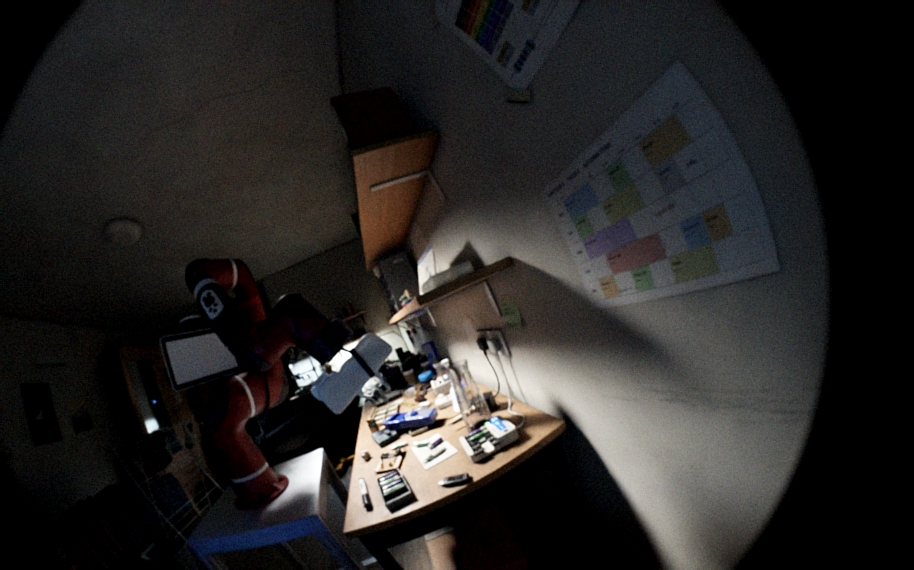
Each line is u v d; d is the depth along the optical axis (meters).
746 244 0.073
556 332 0.437
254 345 0.460
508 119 0.329
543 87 0.234
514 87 0.275
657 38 0.062
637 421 0.262
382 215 0.872
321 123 1.367
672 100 0.093
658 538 0.154
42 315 0.699
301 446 3.062
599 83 0.160
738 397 0.085
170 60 0.456
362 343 0.539
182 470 1.767
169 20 0.282
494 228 0.518
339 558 0.395
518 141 0.336
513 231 0.459
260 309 0.751
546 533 0.551
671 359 0.194
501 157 0.393
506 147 0.369
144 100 0.525
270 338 0.474
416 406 1.022
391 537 0.407
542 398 0.559
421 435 0.729
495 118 0.354
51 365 0.739
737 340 0.095
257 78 0.839
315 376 3.247
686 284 0.159
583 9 0.106
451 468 0.491
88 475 0.674
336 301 3.439
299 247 3.015
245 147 1.233
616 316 0.282
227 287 0.705
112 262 1.197
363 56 0.698
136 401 1.603
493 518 0.669
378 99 0.579
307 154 1.591
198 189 1.298
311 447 2.913
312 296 3.414
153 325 2.645
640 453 0.252
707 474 0.104
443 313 1.159
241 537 0.345
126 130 0.570
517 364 0.641
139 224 1.142
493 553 0.503
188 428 1.459
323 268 3.491
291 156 1.531
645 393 0.244
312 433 2.633
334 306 3.425
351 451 2.423
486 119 0.375
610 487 0.329
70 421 0.768
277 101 1.044
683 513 0.121
